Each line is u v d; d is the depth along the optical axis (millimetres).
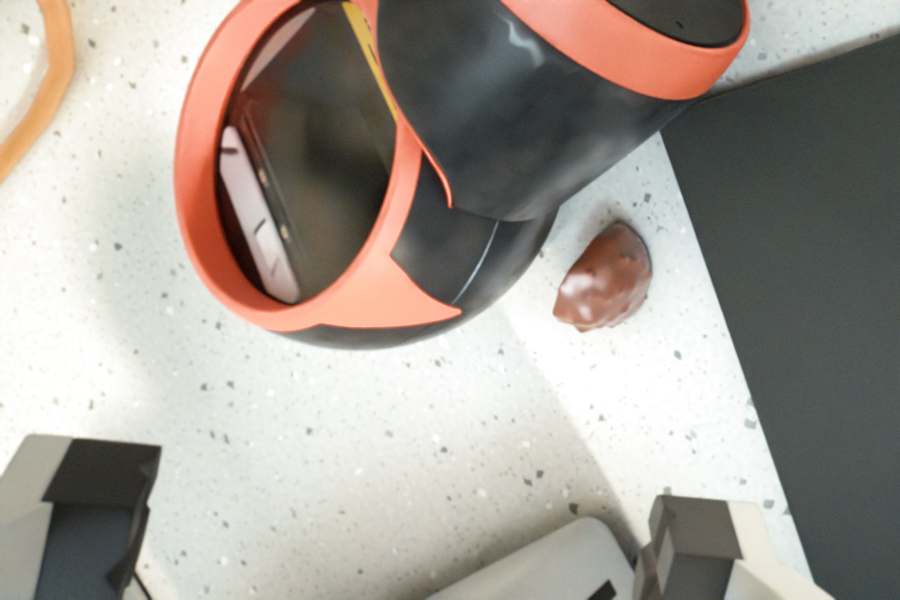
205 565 515
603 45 321
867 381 400
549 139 338
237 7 386
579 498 450
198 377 501
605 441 443
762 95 396
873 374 399
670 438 433
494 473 461
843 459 407
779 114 395
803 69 390
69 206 509
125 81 489
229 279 382
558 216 434
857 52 383
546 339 444
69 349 521
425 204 349
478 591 410
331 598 496
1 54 507
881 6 383
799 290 403
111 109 493
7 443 540
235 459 502
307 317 358
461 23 320
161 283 500
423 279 357
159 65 482
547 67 323
